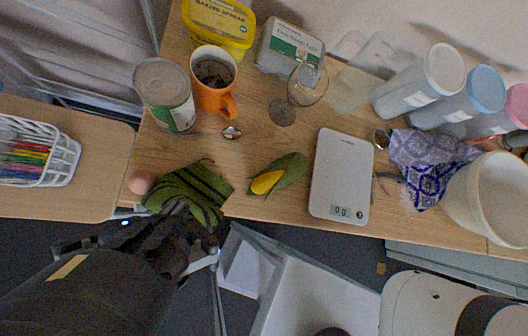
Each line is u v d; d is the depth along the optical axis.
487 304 0.217
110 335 0.088
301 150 0.474
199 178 0.387
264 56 0.408
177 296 1.137
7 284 0.952
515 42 0.471
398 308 0.268
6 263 0.958
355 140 0.507
